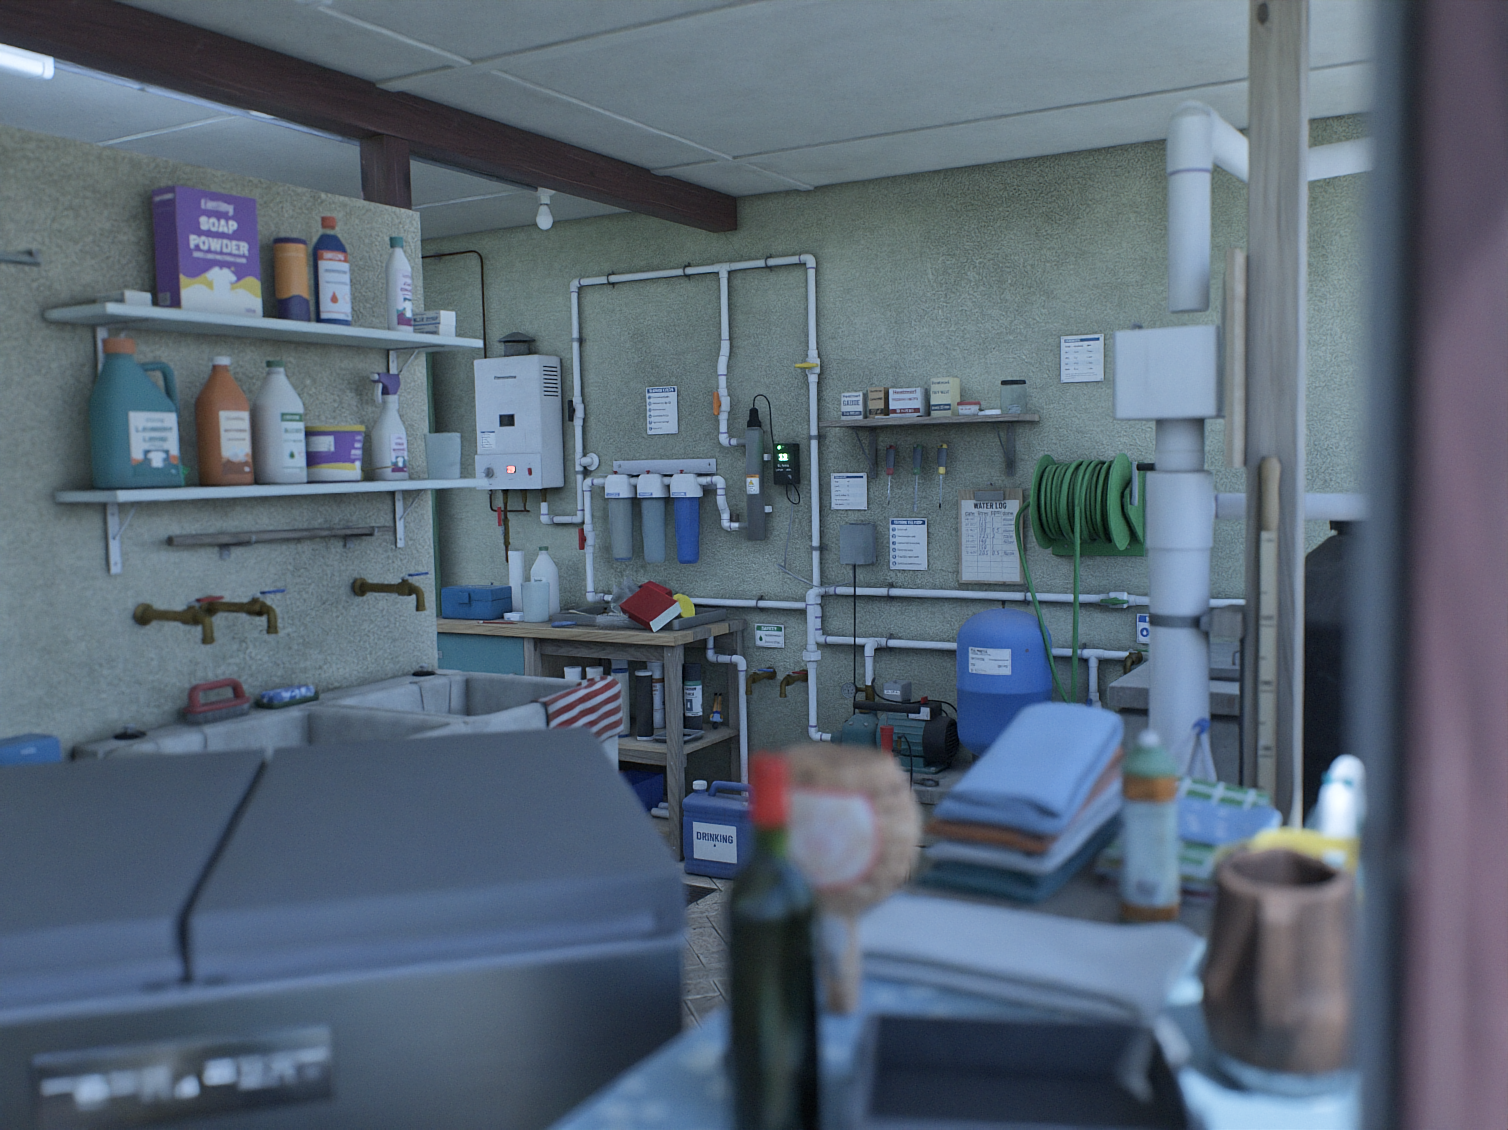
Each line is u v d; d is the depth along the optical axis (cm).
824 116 373.7
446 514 567.3
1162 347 239.0
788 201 475.2
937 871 166.0
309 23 286.4
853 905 121.4
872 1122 94.3
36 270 255.1
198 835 146.0
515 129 377.3
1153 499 250.3
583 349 524.8
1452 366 55.8
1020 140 407.2
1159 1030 108.3
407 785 165.9
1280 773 242.8
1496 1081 57.1
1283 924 101.3
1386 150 60.5
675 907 130.0
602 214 513.4
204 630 265.5
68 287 260.7
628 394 515.9
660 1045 130.7
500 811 152.4
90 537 266.2
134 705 275.3
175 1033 119.6
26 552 254.5
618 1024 129.5
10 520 251.6
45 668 258.3
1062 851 162.6
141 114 356.1
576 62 318.4
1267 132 235.4
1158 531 249.5
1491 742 56.2
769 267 479.2
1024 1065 111.6
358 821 149.5
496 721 282.6
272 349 304.0
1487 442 55.4
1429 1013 58.2
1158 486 248.9
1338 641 254.5
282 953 123.6
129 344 256.6
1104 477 399.7
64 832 147.5
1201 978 111.6
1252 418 240.4
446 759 180.1
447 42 301.2
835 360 470.6
